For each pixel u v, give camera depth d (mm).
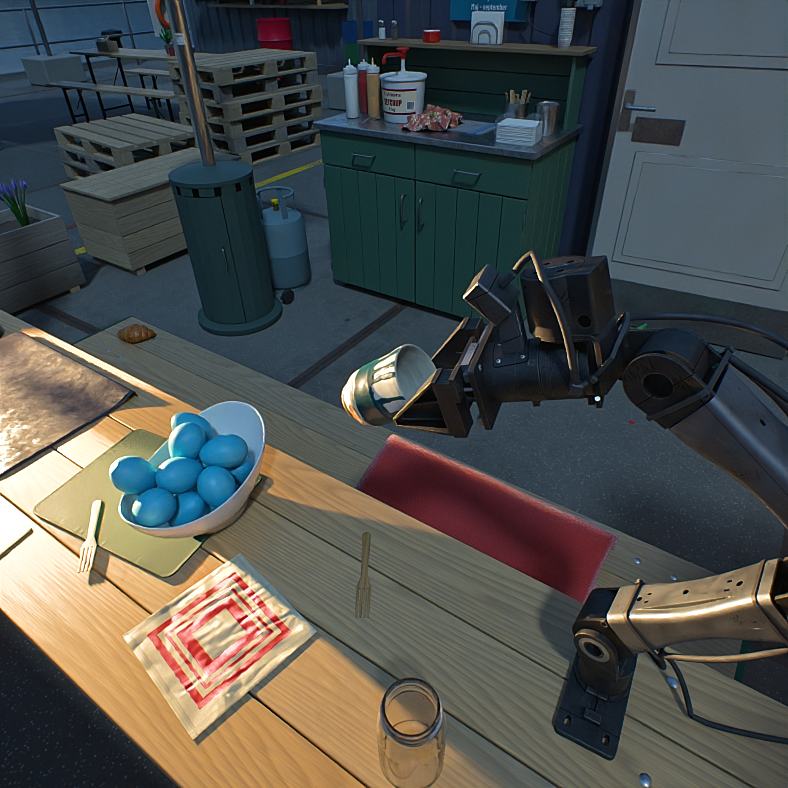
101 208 3386
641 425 2349
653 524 1936
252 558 931
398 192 2819
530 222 2585
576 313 487
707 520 1945
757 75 2188
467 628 825
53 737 1436
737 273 2589
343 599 867
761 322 2654
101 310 3252
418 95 2747
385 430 1639
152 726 727
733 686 751
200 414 1054
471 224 2679
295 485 1061
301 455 1563
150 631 830
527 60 2673
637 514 1972
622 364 532
